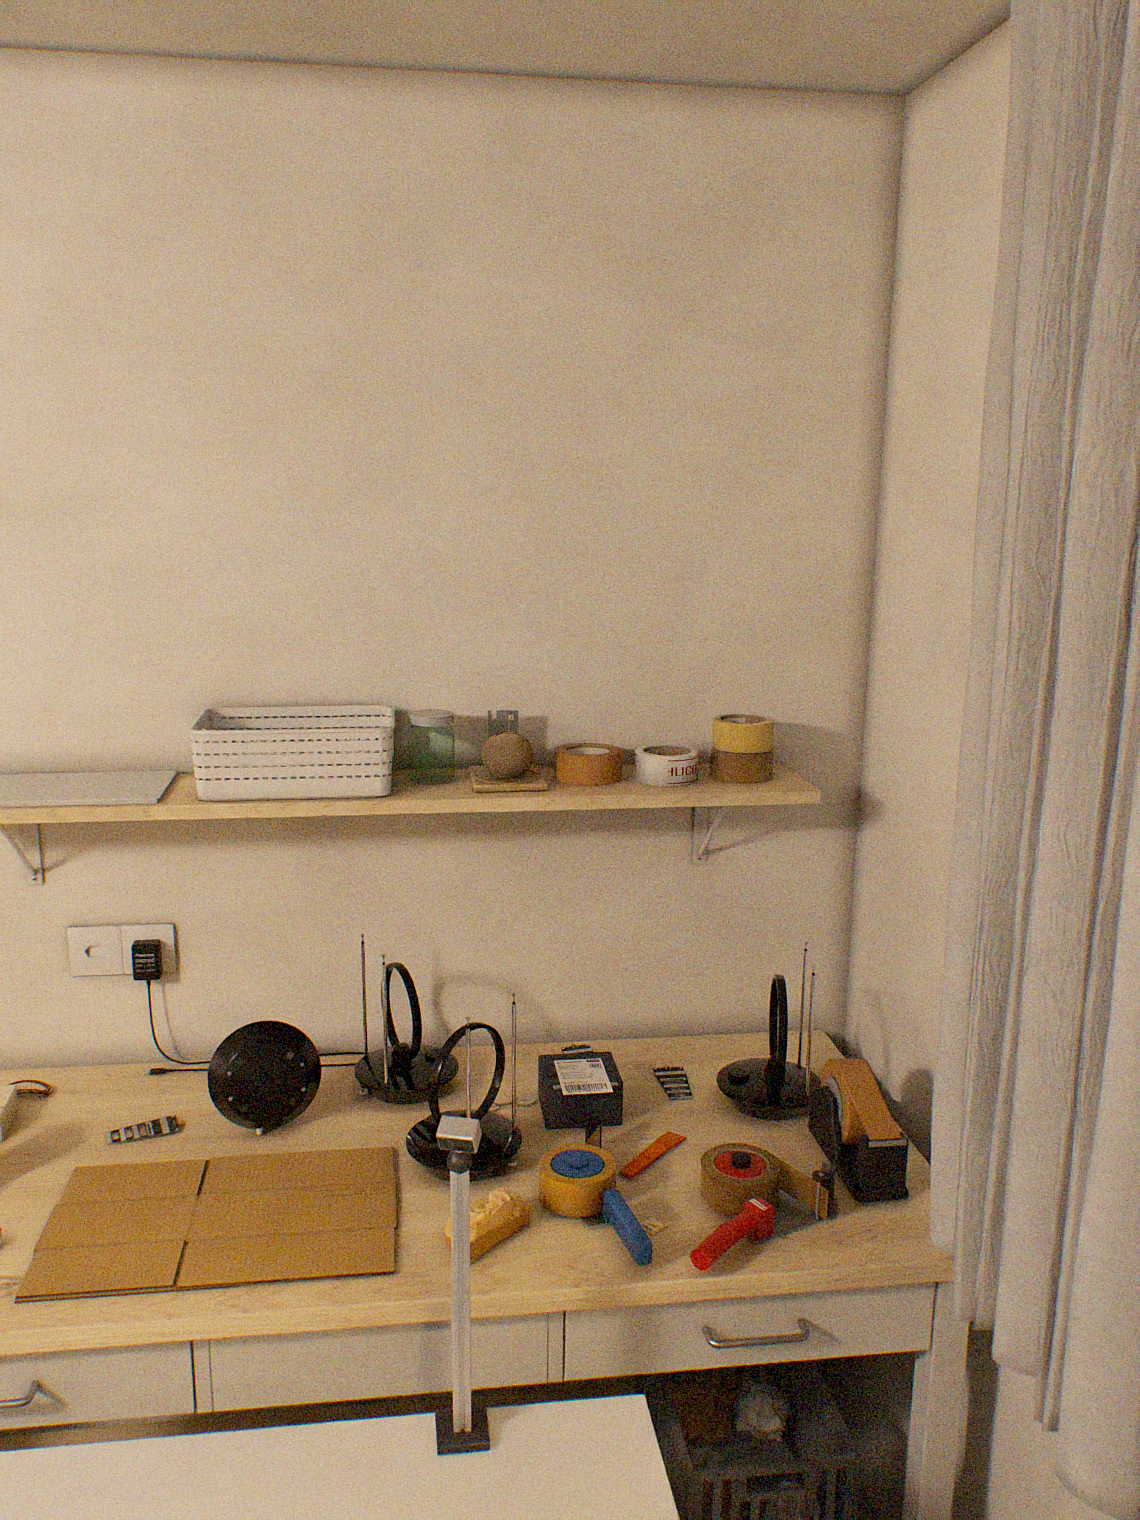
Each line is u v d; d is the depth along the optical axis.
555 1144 1.881
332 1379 1.567
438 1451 1.407
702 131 1.935
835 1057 2.178
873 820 2.159
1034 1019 1.205
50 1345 1.466
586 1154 1.750
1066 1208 1.165
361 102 1.862
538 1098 2.022
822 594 2.129
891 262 2.019
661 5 1.601
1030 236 1.194
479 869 2.157
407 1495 1.353
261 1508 1.334
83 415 1.908
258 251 1.889
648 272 1.972
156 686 2.014
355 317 1.928
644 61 1.813
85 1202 1.705
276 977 2.152
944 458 1.853
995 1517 1.762
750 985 2.277
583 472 2.028
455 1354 1.405
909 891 2.013
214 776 1.854
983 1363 1.789
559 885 2.183
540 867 2.171
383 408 1.964
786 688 2.158
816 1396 2.084
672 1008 2.266
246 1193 1.730
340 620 2.030
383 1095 1.982
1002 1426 1.736
